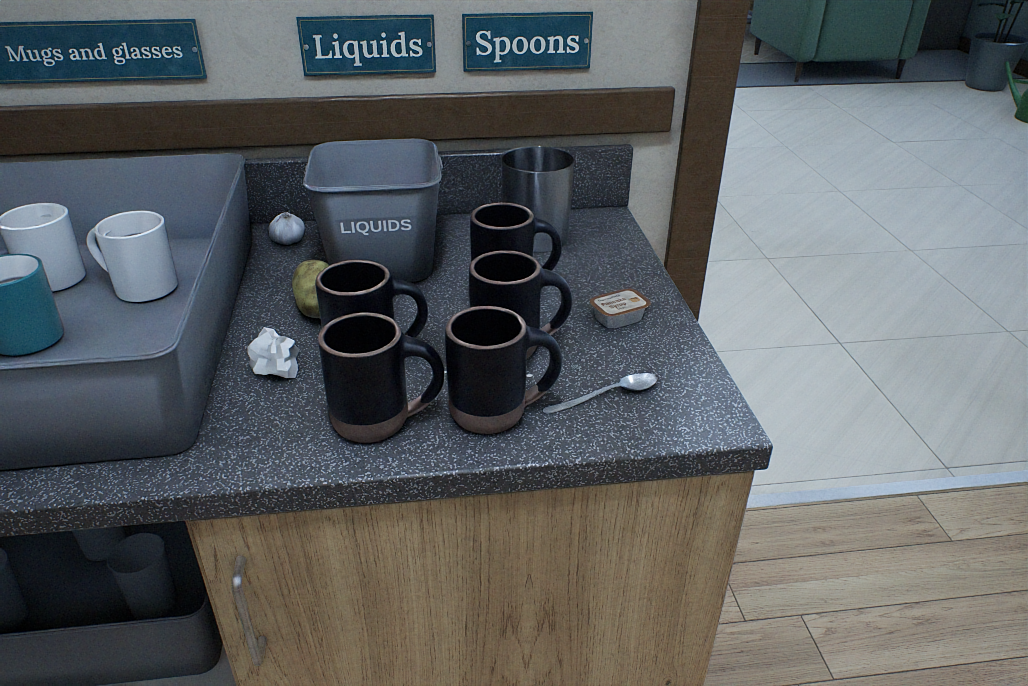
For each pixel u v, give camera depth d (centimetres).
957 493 202.4
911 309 278.5
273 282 108.1
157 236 99.8
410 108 117.4
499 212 103.9
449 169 122.7
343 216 100.3
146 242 98.7
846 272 300.9
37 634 93.2
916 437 220.6
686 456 80.0
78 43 107.7
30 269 94.0
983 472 209.0
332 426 82.8
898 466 210.7
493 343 83.7
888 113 464.8
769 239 324.1
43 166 109.8
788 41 513.0
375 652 91.5
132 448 77.3
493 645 93.7
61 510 73.3
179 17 108.1
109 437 76.0
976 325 270.0
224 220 97.0
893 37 505.4
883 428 223.8
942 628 168.4
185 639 97.8
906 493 202.2
